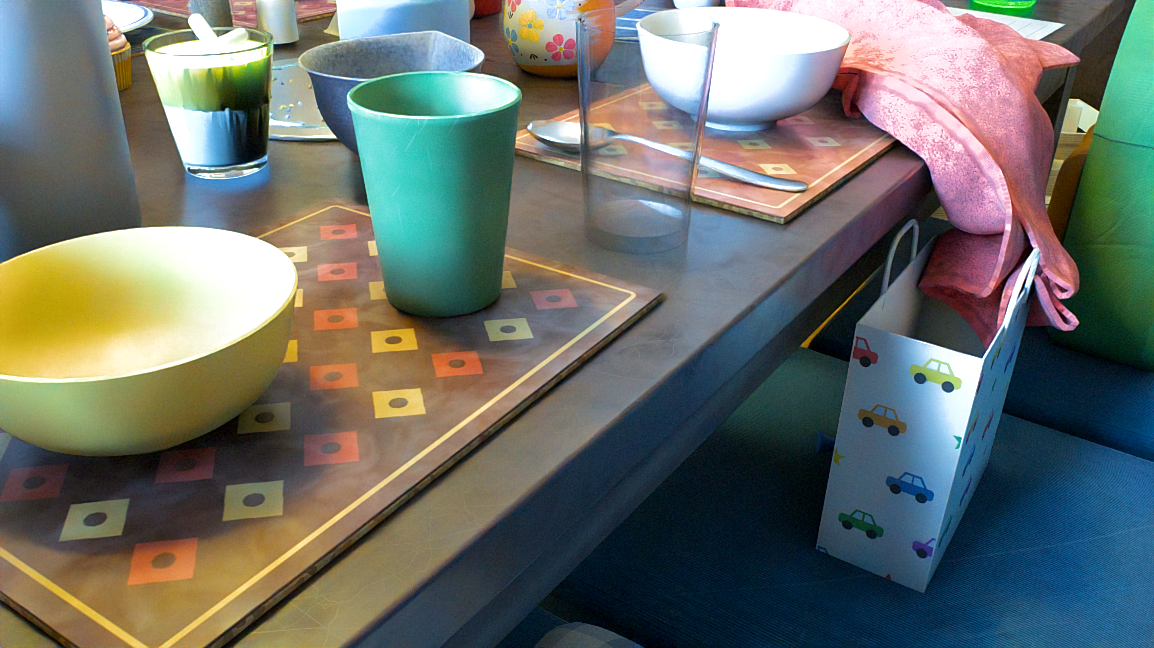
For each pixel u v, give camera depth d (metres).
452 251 0.427
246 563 0.303
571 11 0.799
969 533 0.747
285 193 0.591
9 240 0.466
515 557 0.349
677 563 0.716
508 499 0.342
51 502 0.326
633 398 0.400
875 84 0.705
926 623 0.662
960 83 0.704
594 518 0.483
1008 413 0.943
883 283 0.674
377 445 0.359
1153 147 0.860
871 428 0.660
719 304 0.475
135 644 0.273
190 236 0.400
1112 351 0.952
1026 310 0.733
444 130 0.395
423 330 0.436
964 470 0.682
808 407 0.894
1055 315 0.686
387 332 0.433
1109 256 0.916
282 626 0.288
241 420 0.371
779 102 0.659
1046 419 0.925
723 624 0.671
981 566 0.714
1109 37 2.656
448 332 0.435
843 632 0.658
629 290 0.475
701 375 0.444
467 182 0.411
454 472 0.354
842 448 0.679
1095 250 0.921
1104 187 0.896
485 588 0.337
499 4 1.076
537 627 0.670
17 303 0.371
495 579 0.341
